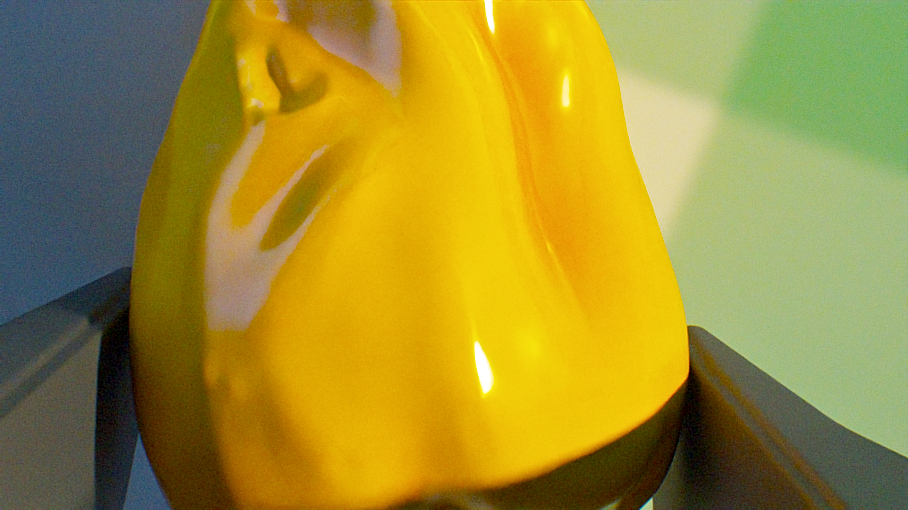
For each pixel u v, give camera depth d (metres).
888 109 0.140
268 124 0.108
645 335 0.113
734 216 0.142
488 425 0.103
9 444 0.092
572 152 0.115
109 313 0.117
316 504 0.105
